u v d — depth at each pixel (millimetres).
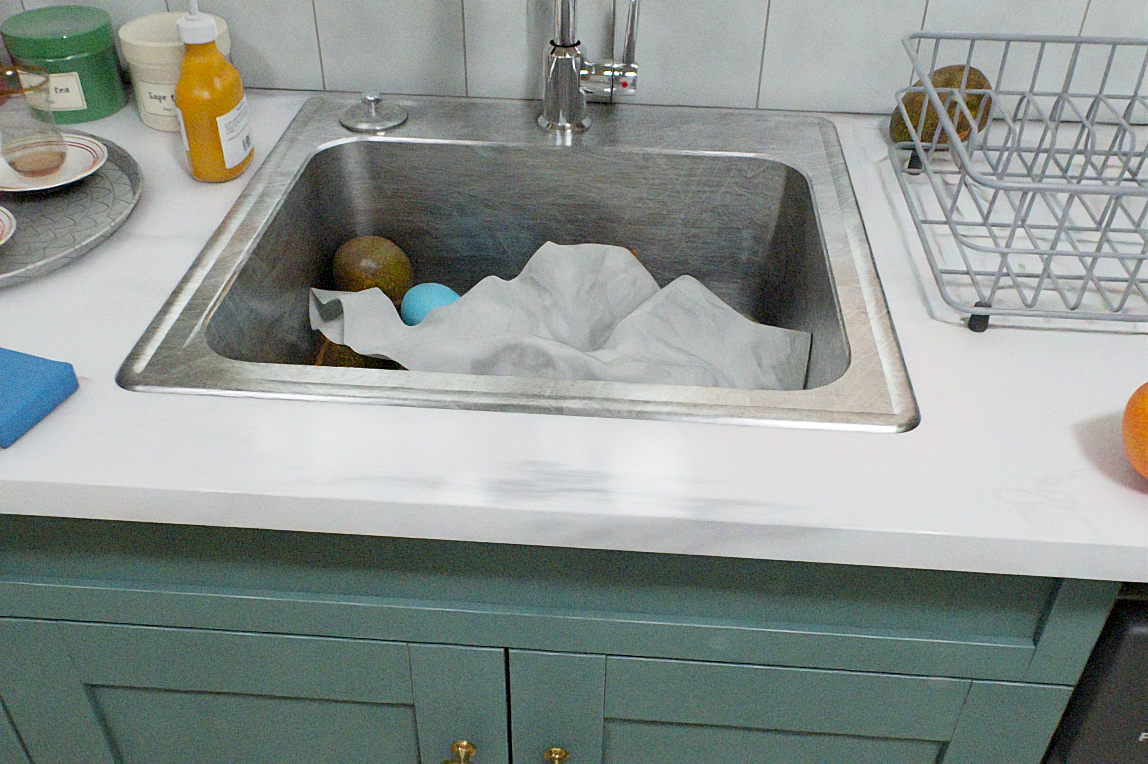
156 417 696
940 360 761
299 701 838
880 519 631
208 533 733
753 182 1038
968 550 629
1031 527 627
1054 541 620
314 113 1084
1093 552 623
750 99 1108
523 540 649
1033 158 947
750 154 1026
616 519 633
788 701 785
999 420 707
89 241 845
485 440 683
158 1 1089
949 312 811
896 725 793
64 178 944
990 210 874
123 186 950
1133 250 891
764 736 824
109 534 740
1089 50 1056
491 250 1096
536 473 658
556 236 1083
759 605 738
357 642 778
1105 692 748
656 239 1078
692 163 1032
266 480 649
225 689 822
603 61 1027
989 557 631
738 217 1059
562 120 1047
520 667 783
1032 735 788
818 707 787
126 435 681
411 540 723
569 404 707
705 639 751
